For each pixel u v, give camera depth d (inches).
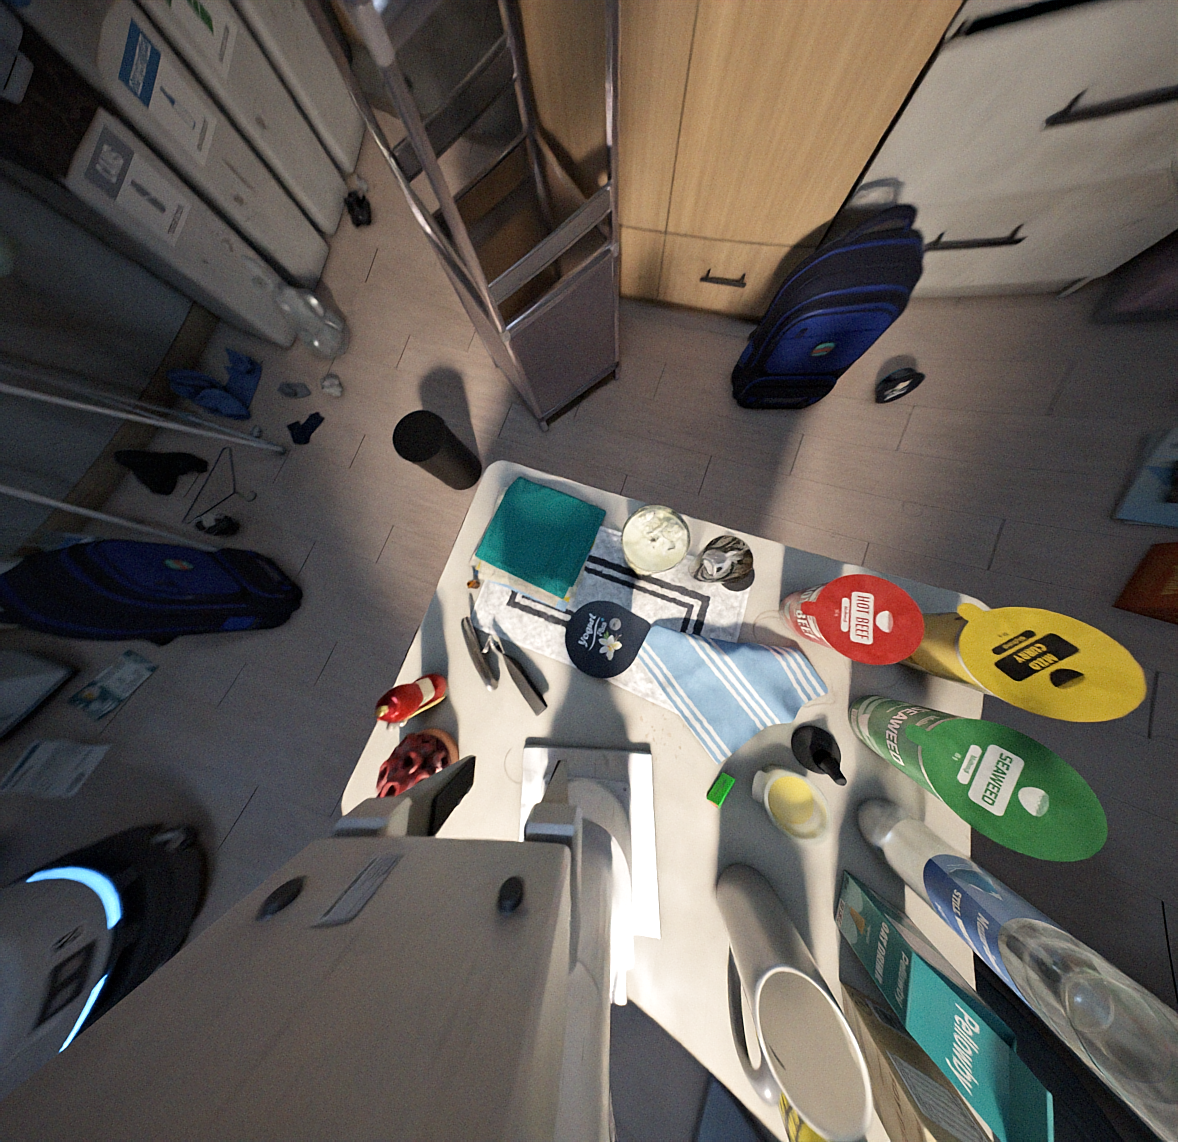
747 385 44.68
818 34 30.58
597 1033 9.22
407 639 49.46
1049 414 44.26
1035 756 12.18
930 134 35.78
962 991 12.74
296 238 58.53
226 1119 2.19
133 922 42.38
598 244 34.11
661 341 52.48
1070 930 37.24
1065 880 37.66
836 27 30.26
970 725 12.42
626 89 35.18
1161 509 41.25
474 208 36.55
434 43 66.09
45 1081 2.55
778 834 15.99
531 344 37.18
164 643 53.29
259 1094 2.23
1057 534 42.05
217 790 49.07
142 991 2.83
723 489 47.36
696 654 16.80
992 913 11.57
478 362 56.05
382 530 53.01
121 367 56.75
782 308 36.81
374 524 53.36
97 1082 2.47
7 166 46.02
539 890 3.03
